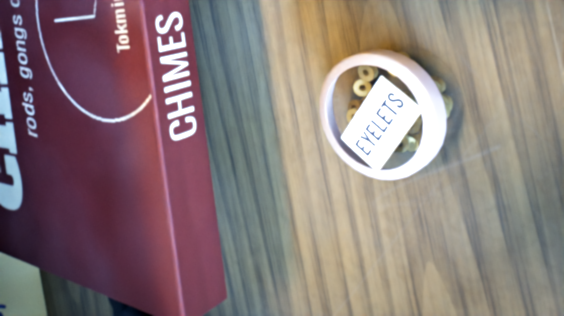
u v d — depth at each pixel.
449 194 0.187
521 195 0.173
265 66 0.232
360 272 0.212
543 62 0.166
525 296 0.175
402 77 0.168
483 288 0.183
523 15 0.168
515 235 0.175
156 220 0.183
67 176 0.214
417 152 0.167
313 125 0.220
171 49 0.184
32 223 0.234
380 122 0.174
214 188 0.257
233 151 0.248
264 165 0.237
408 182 0.196
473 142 0.181
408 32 0.191
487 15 0.174
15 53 0.230
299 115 0.223
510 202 0.175
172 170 0.180
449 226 0.189
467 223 0.185
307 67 0.219
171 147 0.181
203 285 0.186
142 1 0.178
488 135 0.178
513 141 0.173
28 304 0.358
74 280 0.218
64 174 0.215
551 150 0.167
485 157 0.179
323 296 0.224
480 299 0.184
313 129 0.220
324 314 0.225
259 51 0.233
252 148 0.241
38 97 0.222
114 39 0.188
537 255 0.172
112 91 0.191
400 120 0.170
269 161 0.235
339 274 0.218
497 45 0.173
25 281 0.359
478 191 0.181
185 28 0.189
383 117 0.173
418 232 0.196
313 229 0.224
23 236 0.240
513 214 0.175
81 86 0.203
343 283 0.218
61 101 0.212
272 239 0.238
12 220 0.245
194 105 0.189
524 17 0.168
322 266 0.223
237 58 0.241
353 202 0.211
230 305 0.258
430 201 0.192
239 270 0.252
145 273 0.189
